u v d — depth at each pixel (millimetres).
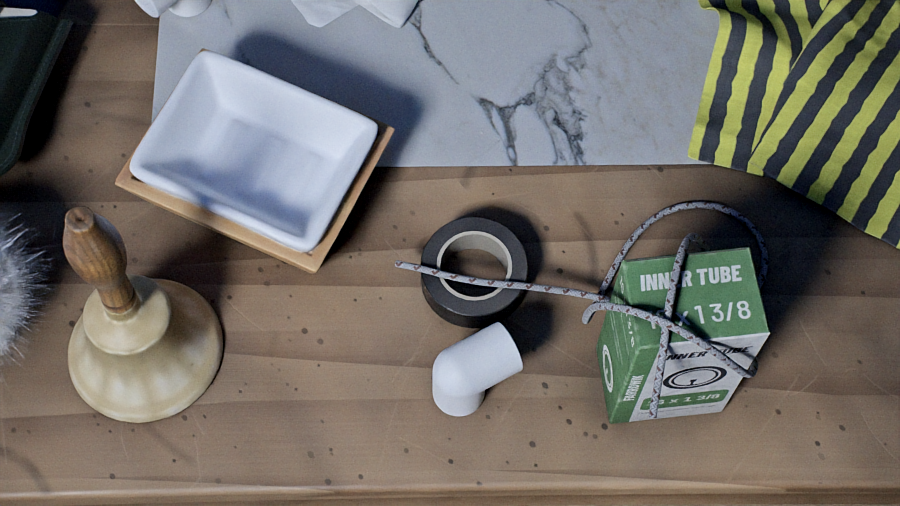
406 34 827
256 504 729
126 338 681
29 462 712
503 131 800
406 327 747
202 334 728
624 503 742
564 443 722
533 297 757
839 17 802
